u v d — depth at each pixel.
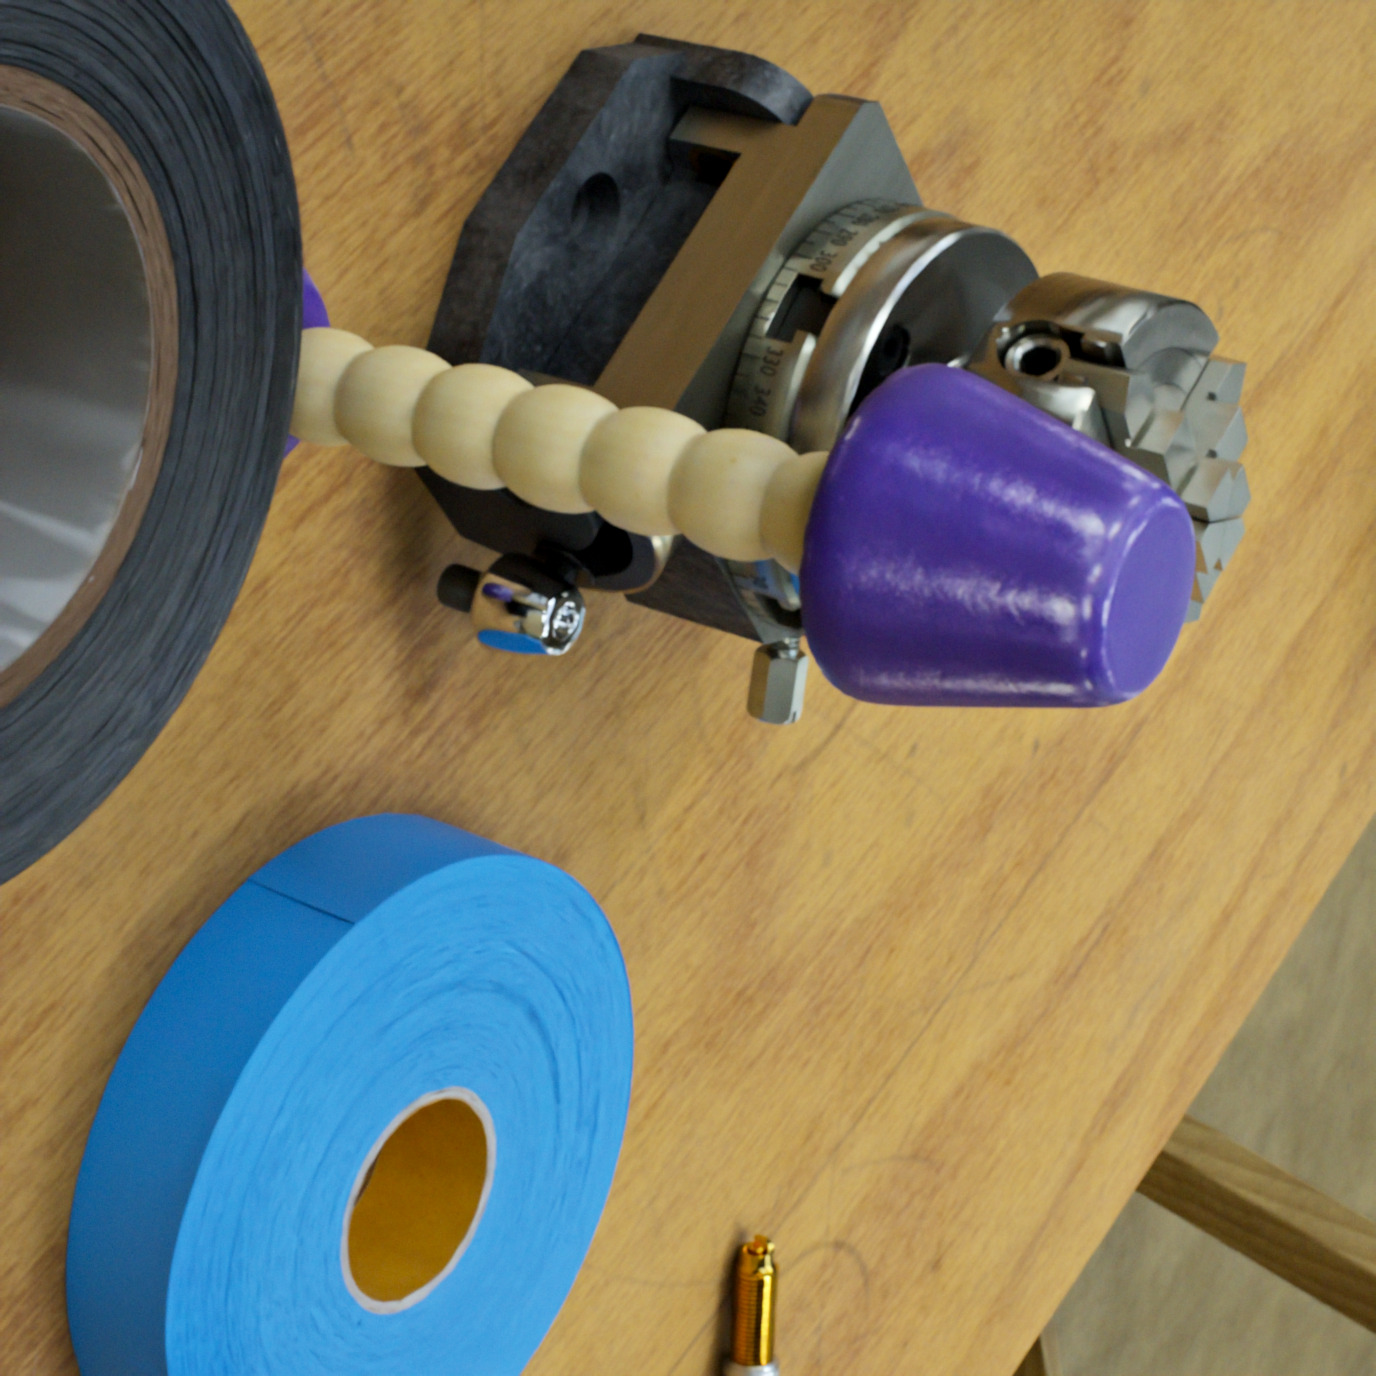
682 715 0.627
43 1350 0.509
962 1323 0.838
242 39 0.395
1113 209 0.730
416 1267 0.562
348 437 0.455
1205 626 0.845
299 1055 0.506
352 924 0.510
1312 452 0.880
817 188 0.526
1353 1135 3.830
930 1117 0.781
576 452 0.430
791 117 0.537
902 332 0.522
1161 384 0.516
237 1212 0.503
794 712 0.572
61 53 0.368
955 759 0.737
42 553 0.403
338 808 0.540
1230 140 0.776
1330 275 0.857
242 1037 0.498
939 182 0.656
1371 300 0.889
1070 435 0.394
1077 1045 0.850
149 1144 0.498
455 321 0.522
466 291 0.522
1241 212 0.793
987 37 0.657
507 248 0.518
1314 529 0.897
